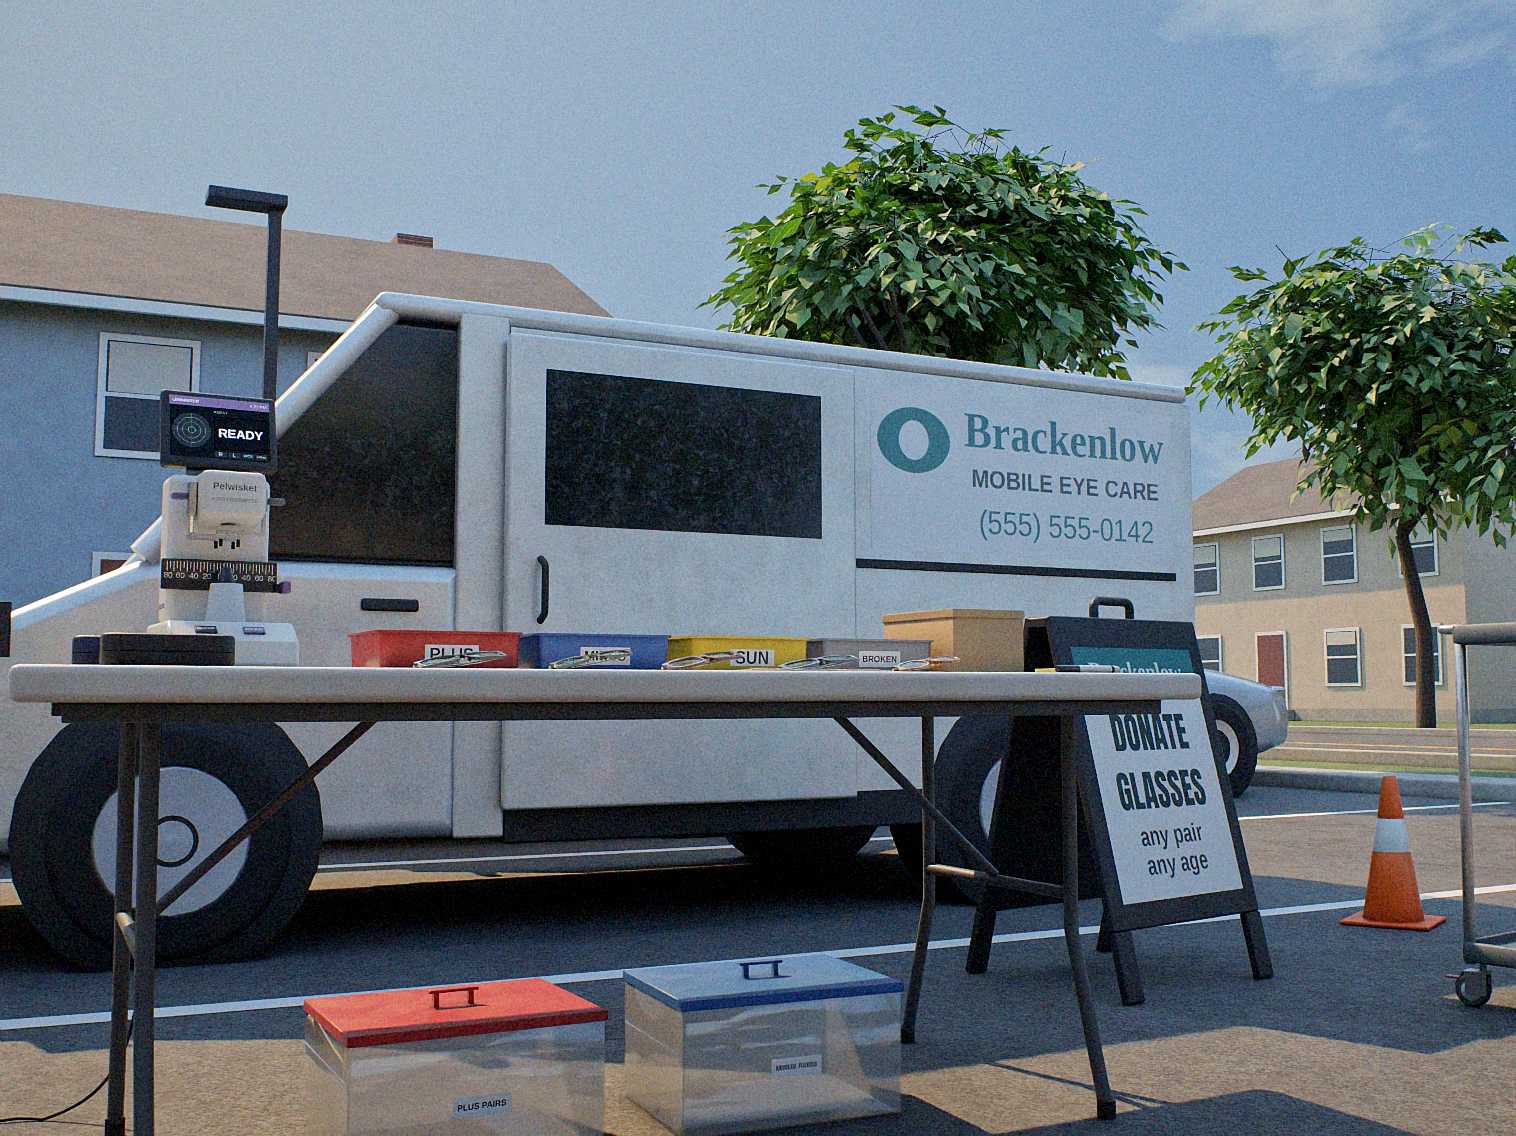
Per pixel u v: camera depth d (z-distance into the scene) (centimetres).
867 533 486.1
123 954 227.0
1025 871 378.4
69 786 371.8
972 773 495.1
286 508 406.6
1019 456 516.4
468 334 430.2
